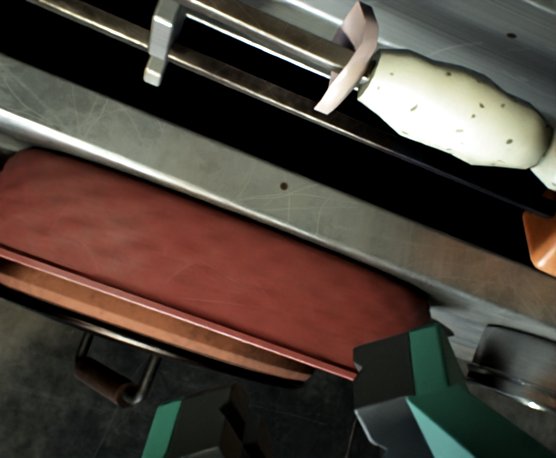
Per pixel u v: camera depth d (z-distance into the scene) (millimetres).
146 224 382
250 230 394
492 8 297
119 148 369
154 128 373
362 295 406
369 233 394
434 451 111
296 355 385
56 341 1231
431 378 109
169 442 122
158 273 379
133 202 384
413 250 399
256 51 571
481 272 406
